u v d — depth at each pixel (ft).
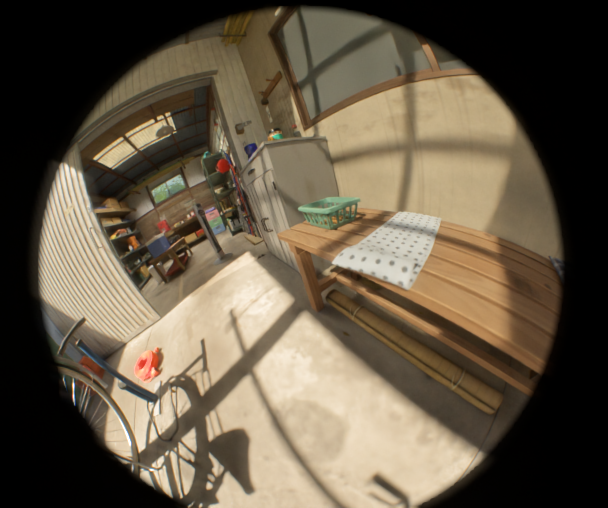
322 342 1.950
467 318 0.391
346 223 1.619
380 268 0.724
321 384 1.458
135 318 2.880
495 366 0.463
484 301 0.385
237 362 1.945
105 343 2.097
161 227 10.199
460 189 1.007
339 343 1.861
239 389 1.560
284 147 1.919
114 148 2.682
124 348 2.510
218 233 13.083
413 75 0.505
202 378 1.737
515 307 0.242
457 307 0.451
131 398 1.157
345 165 2.297
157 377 1.717
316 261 3.122
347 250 0.988
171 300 4.334
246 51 1.264
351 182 2.429
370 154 1.788
